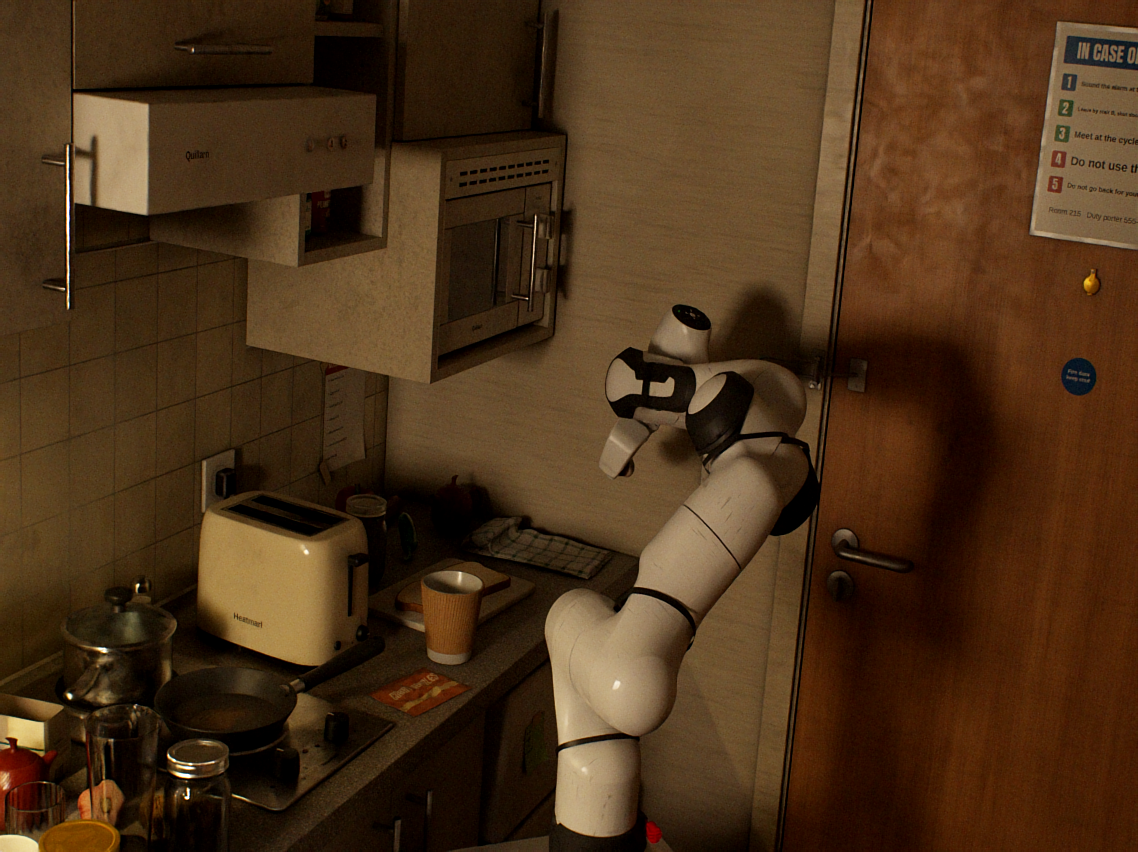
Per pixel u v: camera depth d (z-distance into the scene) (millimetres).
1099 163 2470
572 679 1905
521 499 3035
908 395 2672
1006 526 2638
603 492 2955
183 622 2463
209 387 2557
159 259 2387
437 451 3098
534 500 3023
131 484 2406
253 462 2711
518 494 3036
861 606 2774
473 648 2469
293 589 2293
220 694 2188
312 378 2849
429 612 2384
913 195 2610
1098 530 2574
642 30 2764
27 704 1985
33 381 2170
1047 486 2598
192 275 2470
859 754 2824
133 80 1832
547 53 2849
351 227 2485
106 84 1790
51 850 1563
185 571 2572
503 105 2754
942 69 2554
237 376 2627
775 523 1950
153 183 1729
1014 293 2567
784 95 2674
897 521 2719
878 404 2697
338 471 2987
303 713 2186
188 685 2168
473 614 2392
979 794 2740
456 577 2455
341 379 2943
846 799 2850
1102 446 2548
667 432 2877
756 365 2118
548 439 2986
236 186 1874
